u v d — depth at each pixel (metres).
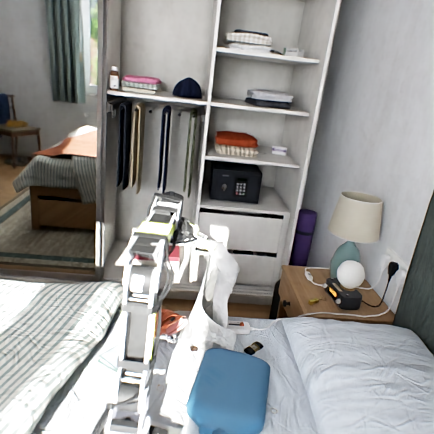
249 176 2.488
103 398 1.026
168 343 1.257
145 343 0.856
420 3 1.693
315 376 1.053
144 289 0.790
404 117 1.727
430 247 1.350
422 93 1.611
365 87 2.138
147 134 2.804
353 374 1.026
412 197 1.613
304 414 1.050
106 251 2.718
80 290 1.324
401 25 1.828
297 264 2.608
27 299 1.271
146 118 2.766
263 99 2.300
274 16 2.591
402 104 1.753
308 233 2.533
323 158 2.684
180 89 2.307
